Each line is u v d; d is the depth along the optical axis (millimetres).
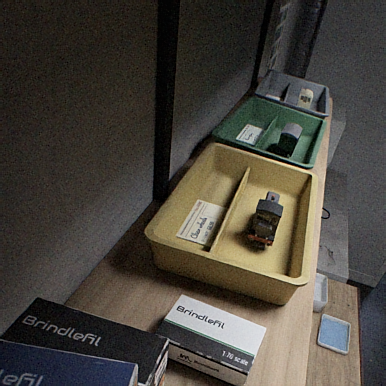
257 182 557
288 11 1292
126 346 204
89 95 269
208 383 300
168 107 397
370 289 3090
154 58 356
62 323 205
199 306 319
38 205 250
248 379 311
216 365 288
